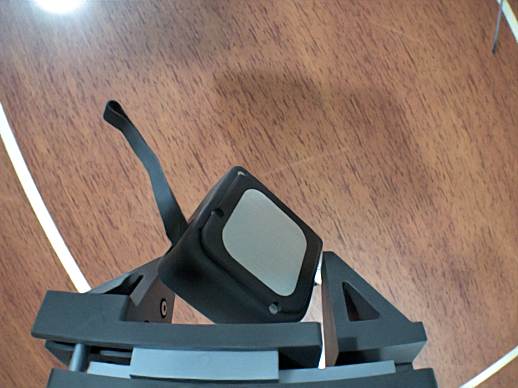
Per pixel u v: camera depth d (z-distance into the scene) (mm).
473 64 314
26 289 324
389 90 315
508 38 312
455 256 333
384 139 319
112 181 316
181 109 311
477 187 326
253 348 86
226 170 318
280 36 307
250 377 81
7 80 302
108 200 317
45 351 331
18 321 327
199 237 120
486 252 334
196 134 314
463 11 308
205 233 120
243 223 136
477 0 307
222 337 88
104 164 314
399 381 75
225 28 305
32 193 314
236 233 130
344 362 113
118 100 309
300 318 130
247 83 311
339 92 314
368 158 320
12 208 315
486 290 338
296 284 136
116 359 95
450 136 320
